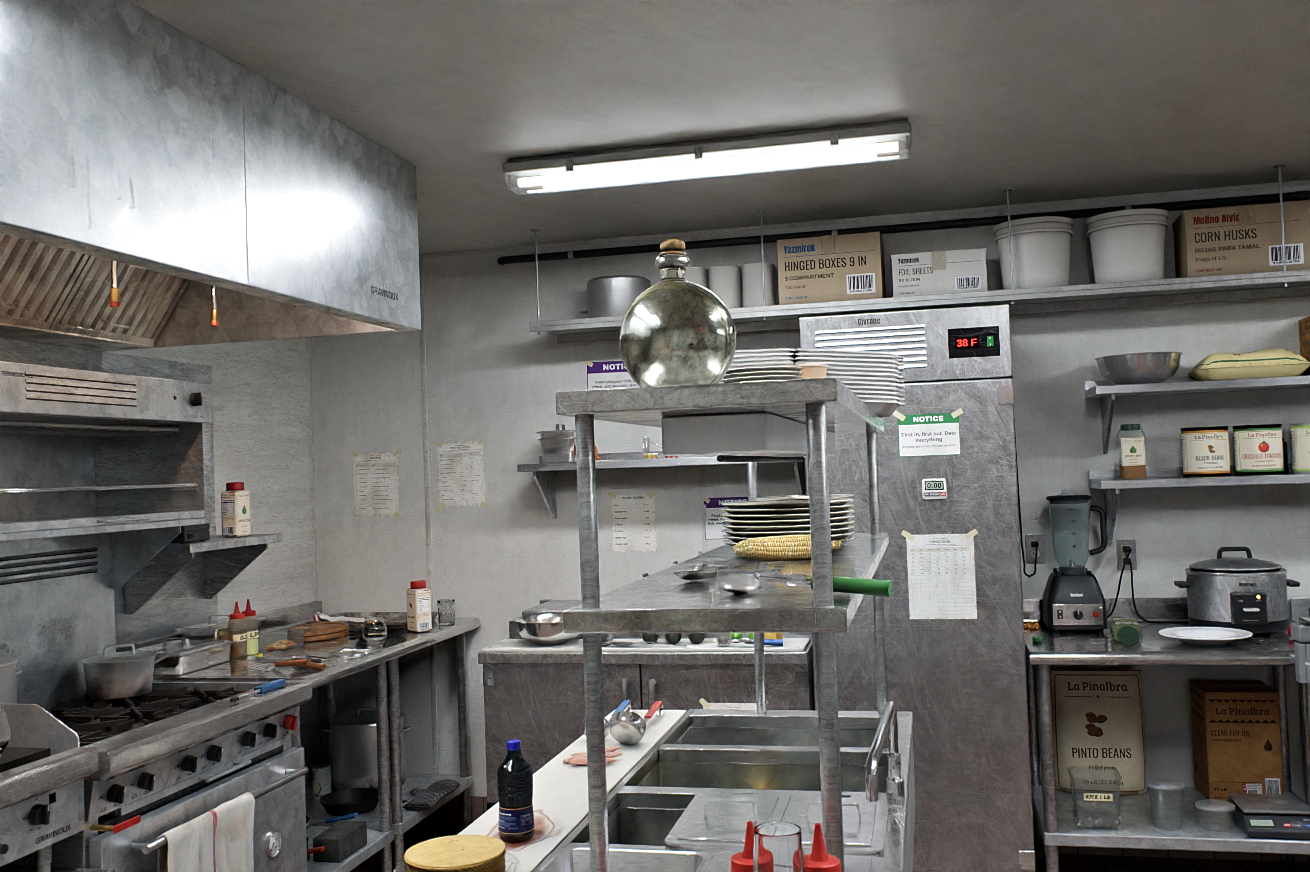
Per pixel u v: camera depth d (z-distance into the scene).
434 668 5.070
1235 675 4.351
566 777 2.379
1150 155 3.890
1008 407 3.846
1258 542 4.344
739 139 3.485
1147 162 3.982
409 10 2.463
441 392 5.093
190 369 4.387
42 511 3.515
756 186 4.119
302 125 3.007
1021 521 4.535
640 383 1.754
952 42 2.769
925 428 3.904
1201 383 4.115
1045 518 4.516
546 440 4.765
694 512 4.828
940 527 3.887
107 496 3.734
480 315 5.060
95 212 2.235
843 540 2.295
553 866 1.857
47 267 3.273
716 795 2.168
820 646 1.443
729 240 4.771
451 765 5.045
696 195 4.221
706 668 4.093
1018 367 4.551
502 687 4.261
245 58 2.704
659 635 4.432
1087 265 4.501
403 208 3.577
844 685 3.947
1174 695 4.397
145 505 3.702
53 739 2.712
